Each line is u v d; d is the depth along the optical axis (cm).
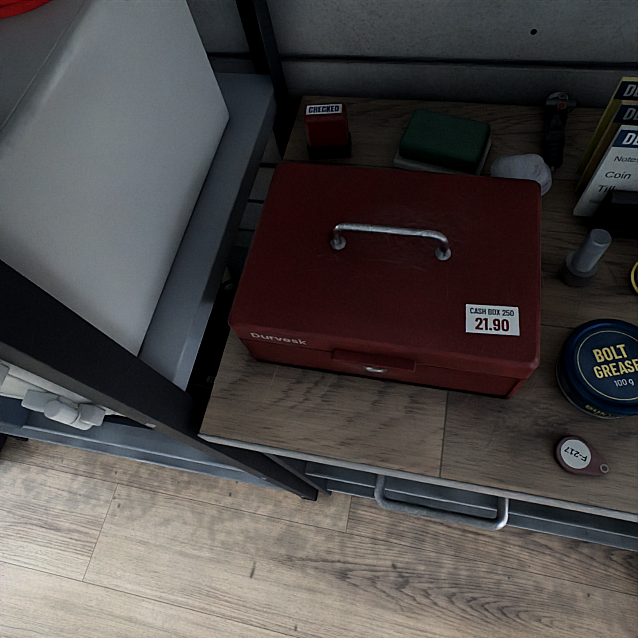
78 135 32.7
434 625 108.4
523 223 39.4
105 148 35.5
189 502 126.4
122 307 40.1
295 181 44.2
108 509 128.0
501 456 40.1
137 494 128.9
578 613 106.4
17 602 120.6
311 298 38.6
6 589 122.2
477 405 42.2
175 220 46.7
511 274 37.5
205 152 50.9
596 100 56.1
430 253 39.1
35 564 124.0
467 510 107.2
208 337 90.5
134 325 42.1
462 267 38.2
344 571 115.2
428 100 60.7
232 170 52.4
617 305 44.7
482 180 41.8
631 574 108.5
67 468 134.2
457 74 56.6
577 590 108.3
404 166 54.2
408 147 51.9
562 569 110.3
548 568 110.7
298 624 111.5
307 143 58.3
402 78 58.5
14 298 24.1
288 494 124.5
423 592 111.5
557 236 48.7
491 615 108.0
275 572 116.8
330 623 110.9
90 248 35.3
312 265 39.9
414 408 42.7
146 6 38.2
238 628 112.5
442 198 41.4
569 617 106.3
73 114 32.1
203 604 115.5
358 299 38.0
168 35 41.6
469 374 38.2
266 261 40.6
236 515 123.7
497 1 48.3
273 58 54.9
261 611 113.5
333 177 43.9
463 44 53.0
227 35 57.8
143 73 38.8
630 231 46.6
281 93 59.0
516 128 55.6
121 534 124.8
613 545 101.1
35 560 124.4
